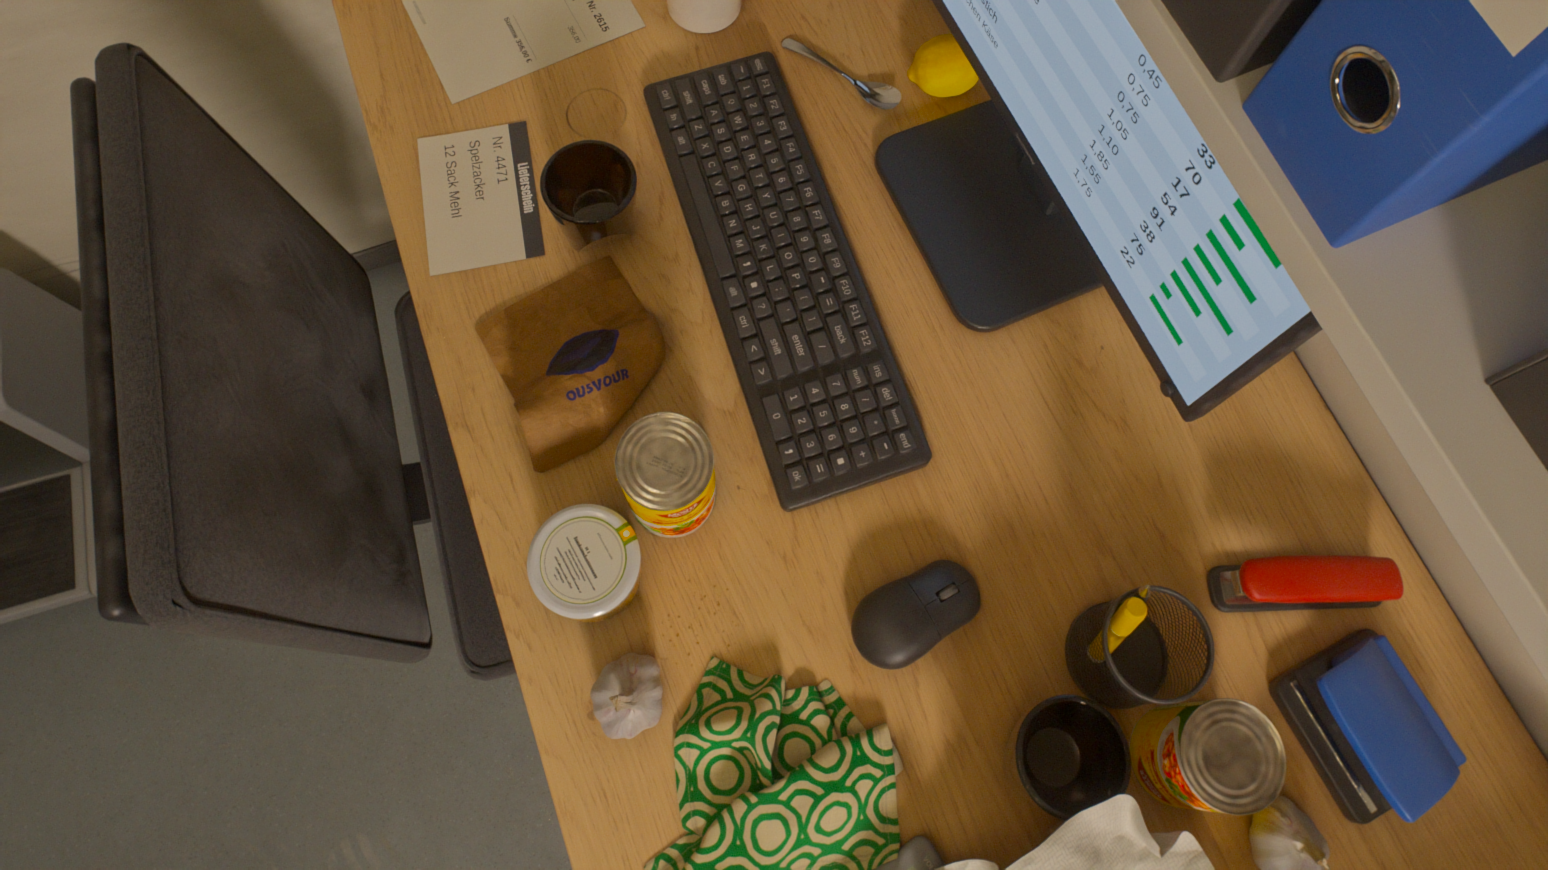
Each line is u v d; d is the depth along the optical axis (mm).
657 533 834
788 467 856
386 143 975
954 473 875
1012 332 931
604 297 921
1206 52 459
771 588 829
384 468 969
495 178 965
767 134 973
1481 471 393
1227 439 901
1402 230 434
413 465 1196
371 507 897
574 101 1005
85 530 1322
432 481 1137
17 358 1232
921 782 777
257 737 1430
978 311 923
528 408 822
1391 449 863
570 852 746
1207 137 469
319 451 833
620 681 752
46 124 1194
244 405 731
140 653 1466
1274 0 410
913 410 875
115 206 674
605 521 779
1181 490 880
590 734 778
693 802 758
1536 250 434
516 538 834
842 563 840
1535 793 797
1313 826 744
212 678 1458
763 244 928
